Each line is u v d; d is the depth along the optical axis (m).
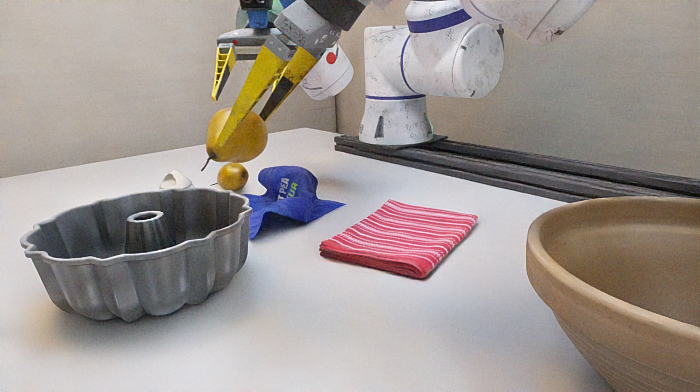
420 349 0.478
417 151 1.146
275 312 0.554
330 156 1.308
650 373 0.316
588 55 1.213
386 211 0.822
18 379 0.456
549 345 0.476
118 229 0.688
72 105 1.386
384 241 0.710
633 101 1.158
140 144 1.533
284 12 0.416
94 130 1.437
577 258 0.487
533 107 1.356
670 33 1.070
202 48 1.599
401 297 0.576
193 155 1.384
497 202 0.893
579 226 0.499
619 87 1.174
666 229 0.500
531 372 0.439
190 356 0.480
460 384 0.427
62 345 0.506
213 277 0.553
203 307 0.570
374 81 1.196
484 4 0.437
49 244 0.597
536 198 0.907
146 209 0.711
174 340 0.508
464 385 0.426
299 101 1.894
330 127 2.023
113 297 0.492
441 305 0.555
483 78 1.038
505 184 0.966
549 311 0.535
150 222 0.580
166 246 0.592
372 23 1.761
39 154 1.358
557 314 0.361
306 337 0.504
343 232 0.729
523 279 0.607
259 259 0.693
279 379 0.442
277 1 0.692
